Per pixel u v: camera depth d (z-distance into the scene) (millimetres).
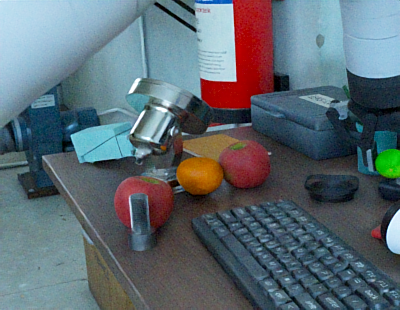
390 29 711
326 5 1293
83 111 3043
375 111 806
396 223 710
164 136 945
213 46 1359
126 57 2861
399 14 704
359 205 880
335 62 1330
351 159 1060
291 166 1042
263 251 721
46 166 1133
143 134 941
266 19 1357
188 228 838
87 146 1097
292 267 682
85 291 2181
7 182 3242
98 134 1080
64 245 2524
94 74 3447
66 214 2814
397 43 721
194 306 660
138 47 2681
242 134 1226
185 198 936
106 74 3221
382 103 765
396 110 795
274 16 1454
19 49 249
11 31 245
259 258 708
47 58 261
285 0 1401
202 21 1363
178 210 896
